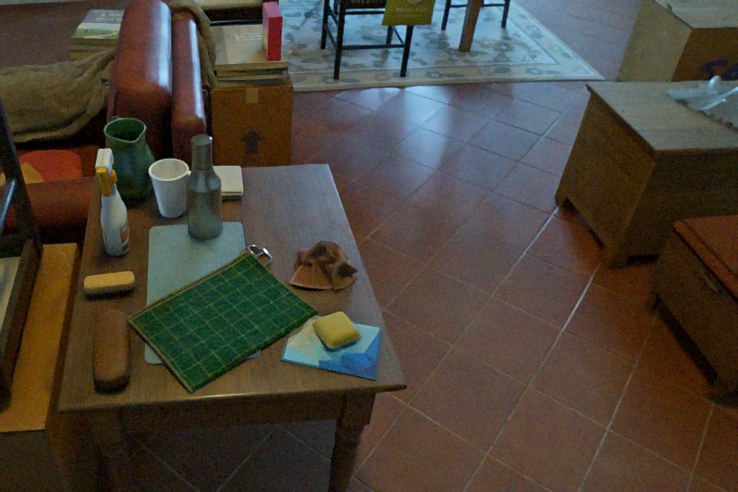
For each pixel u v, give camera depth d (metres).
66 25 4.213
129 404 1.030
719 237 1.826
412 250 2.406
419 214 2.576
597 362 1.972
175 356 1.086
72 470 1.410
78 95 2.112
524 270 2.309
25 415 1.215
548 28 4.077
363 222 2.541
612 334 2.059
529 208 2.593
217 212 1.306
